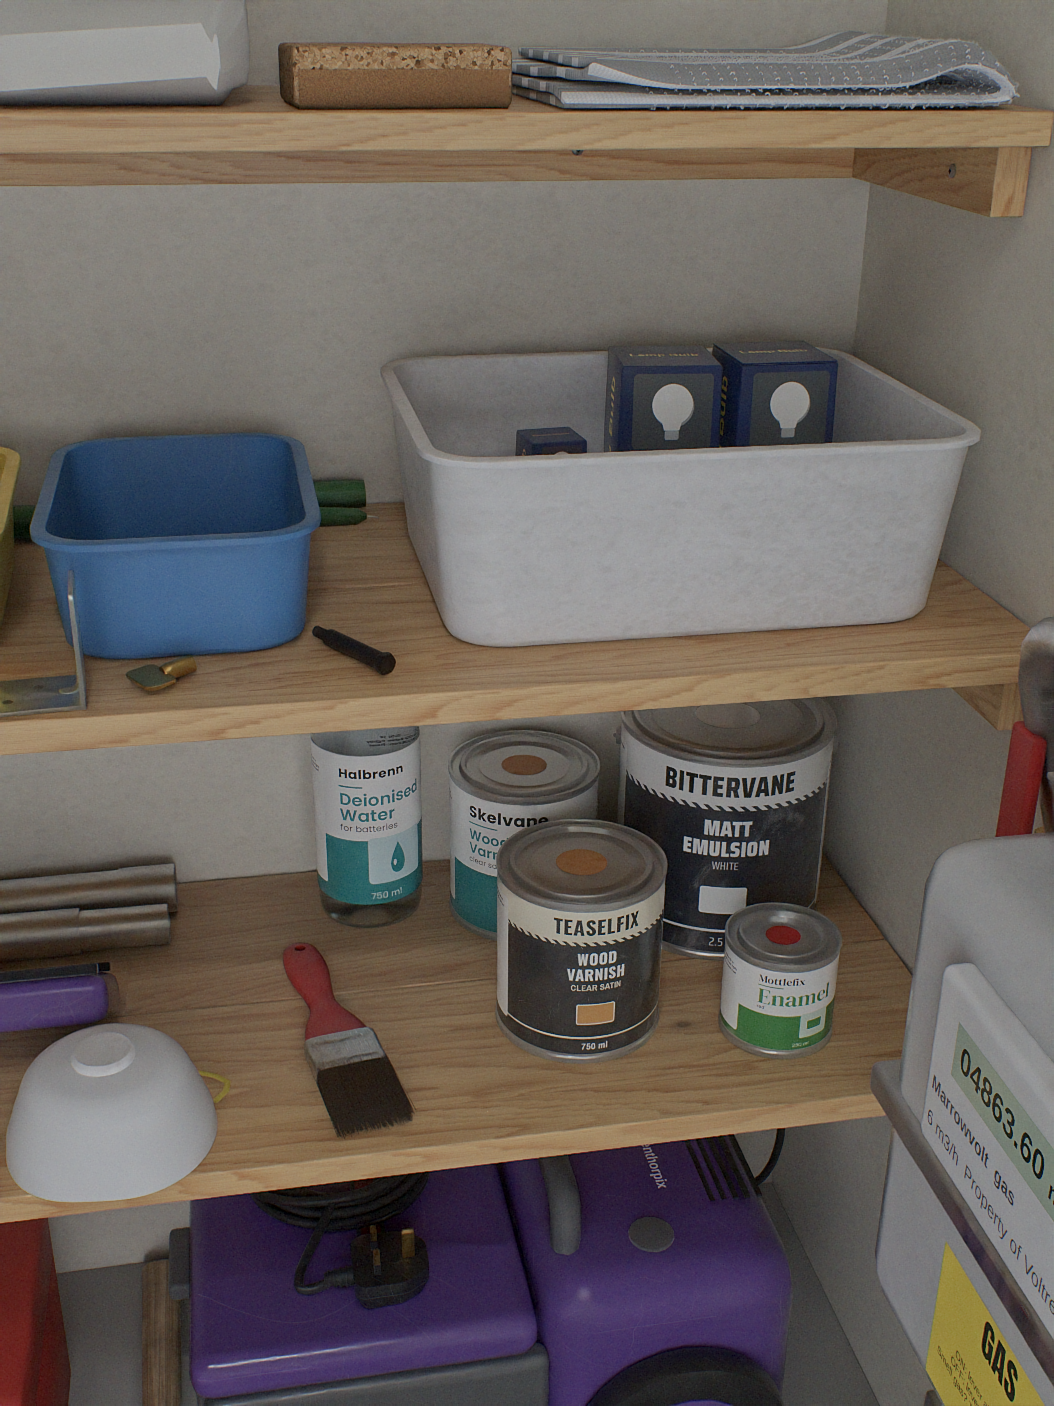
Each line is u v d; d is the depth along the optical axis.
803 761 1.044
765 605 0.861
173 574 0.804
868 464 0.830
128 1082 0.876
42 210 0.971
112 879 1.123
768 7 1.003
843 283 1.088
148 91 0.767
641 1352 1.061
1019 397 0.883
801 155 1.024
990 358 0.913
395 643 0.853
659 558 0.834
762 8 1.002
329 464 1.072
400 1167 0.915
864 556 0.857
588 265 1.049
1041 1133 0.519
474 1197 1.139
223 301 1.014
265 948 1.100
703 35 1.002
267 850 1.186
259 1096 0.953
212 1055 0.989
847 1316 1.256
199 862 1.179
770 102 0.794
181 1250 1.114
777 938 0.993
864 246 1.079
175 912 1.142
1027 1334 0.556
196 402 1.038
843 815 1.190
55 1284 1.164
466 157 0.985
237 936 1.114
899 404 0.938
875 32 1.022
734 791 1.037
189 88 0.766
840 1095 0.960
